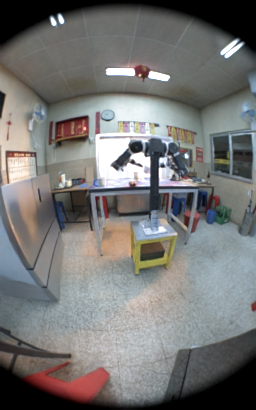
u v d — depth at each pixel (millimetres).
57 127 1945
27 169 1557
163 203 2681
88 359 221
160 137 1561
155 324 508
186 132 2273
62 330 399
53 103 1703
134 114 2096
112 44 430
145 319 565
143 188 1101
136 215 2453
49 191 1159
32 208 698
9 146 969
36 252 624
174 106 2034
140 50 542
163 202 2663
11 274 448
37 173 1905
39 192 863
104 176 1742
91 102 1876
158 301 719
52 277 744
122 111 2048
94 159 2377
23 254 457
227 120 1316
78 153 2287
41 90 1065
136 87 1637
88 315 591
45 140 2046
